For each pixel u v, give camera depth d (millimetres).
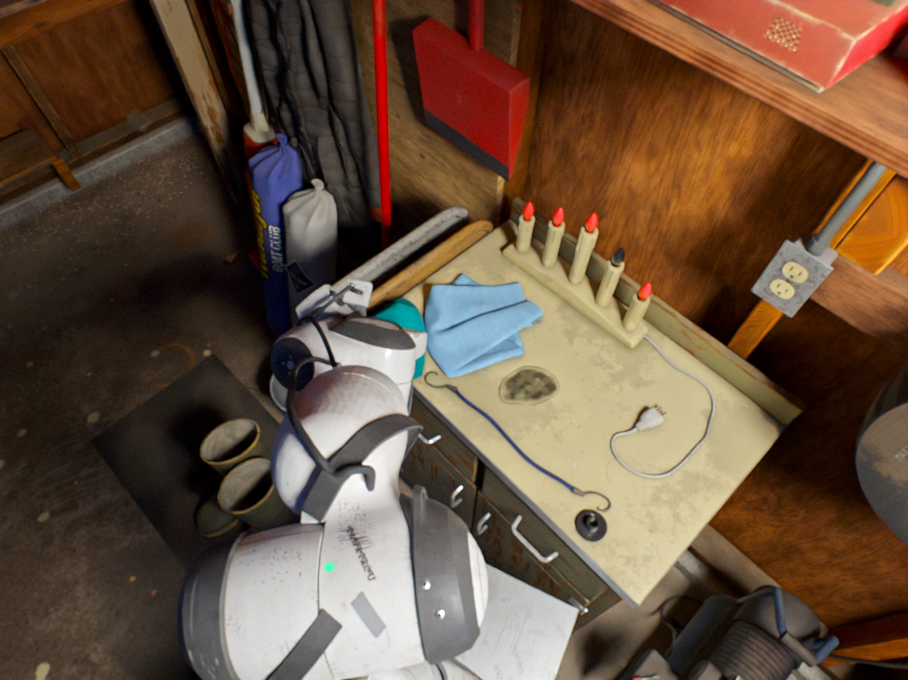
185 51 1889
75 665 1556
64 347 2066
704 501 990
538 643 1016
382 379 550
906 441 734
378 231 1648
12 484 1809
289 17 1255
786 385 1153
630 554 944
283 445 445
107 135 2501
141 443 1879
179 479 1819
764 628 1245
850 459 1144
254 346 2078
